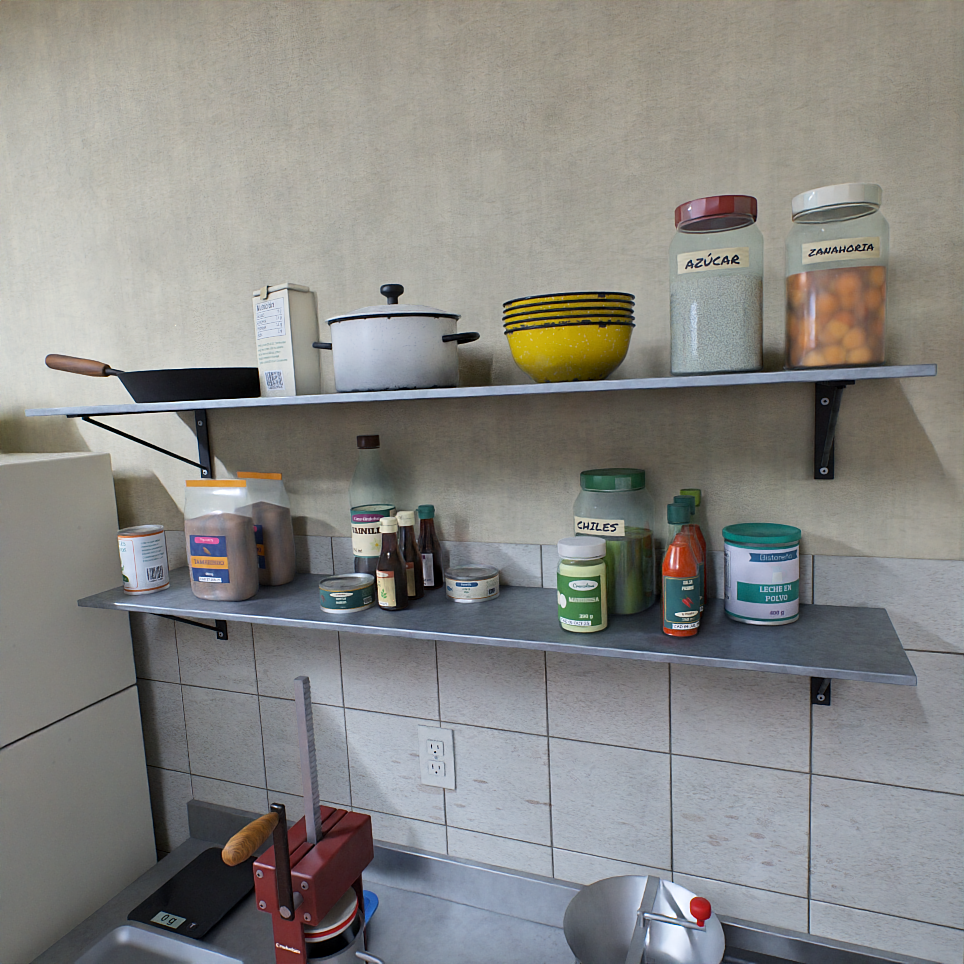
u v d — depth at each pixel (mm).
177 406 1038
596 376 898
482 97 1117
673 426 1078
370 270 1230
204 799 1550
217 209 1330
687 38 998
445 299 1186
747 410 1036
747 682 1086
